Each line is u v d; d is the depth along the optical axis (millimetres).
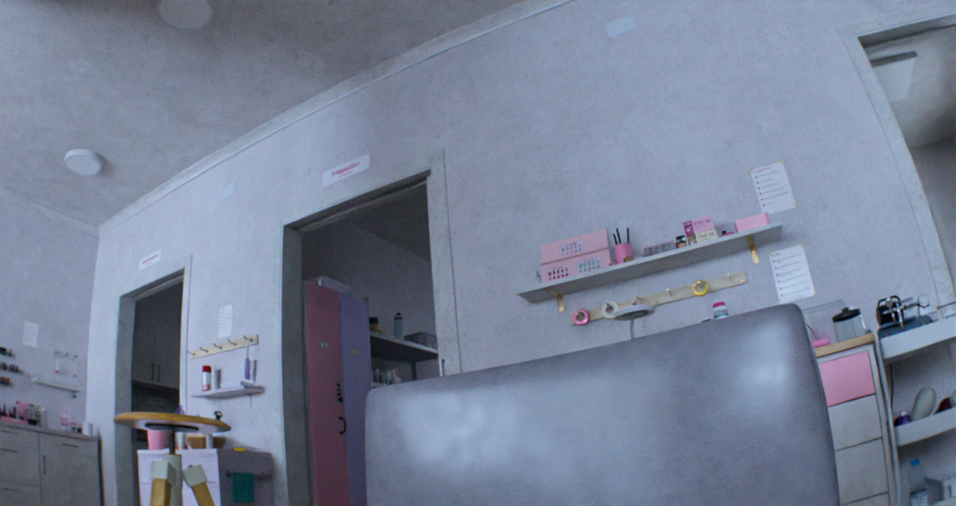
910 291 1870
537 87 2921
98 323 4455
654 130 2566
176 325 5530
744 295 2195
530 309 2604
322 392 3405
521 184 2803
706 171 2404
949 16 1989
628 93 2677
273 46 3112
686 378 737
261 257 3523
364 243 5060
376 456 909
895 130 2029
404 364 5139
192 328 3695
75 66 2825
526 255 2687
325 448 3283
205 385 3313
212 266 3755
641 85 2657
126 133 3583
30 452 3315
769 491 641
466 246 2846
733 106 2420
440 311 2883
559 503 756
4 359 3592
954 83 3486
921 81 3490
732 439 683
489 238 2800
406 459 881
